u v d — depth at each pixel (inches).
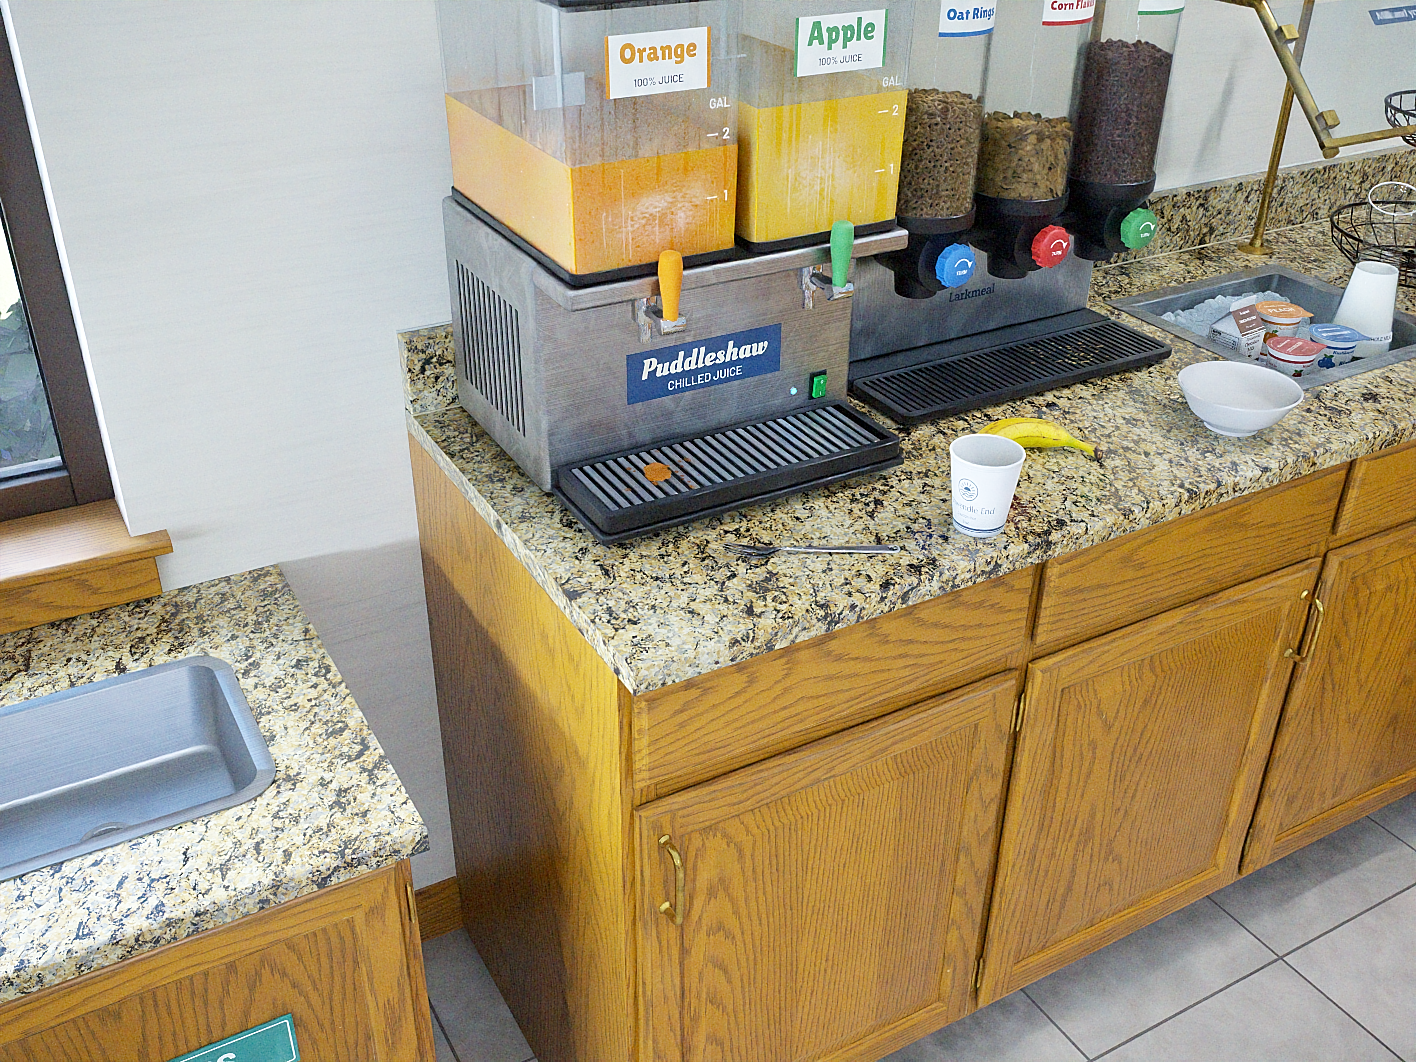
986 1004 77.44
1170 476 64.16
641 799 56.01
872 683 58.81
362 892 53.94
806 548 57.69
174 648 63.49
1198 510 65.52
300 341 65.41
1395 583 77.81
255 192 61.31
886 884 66.02
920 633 58.93
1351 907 89.68
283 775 55.98
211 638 64.21
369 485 70.66
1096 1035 80.68
